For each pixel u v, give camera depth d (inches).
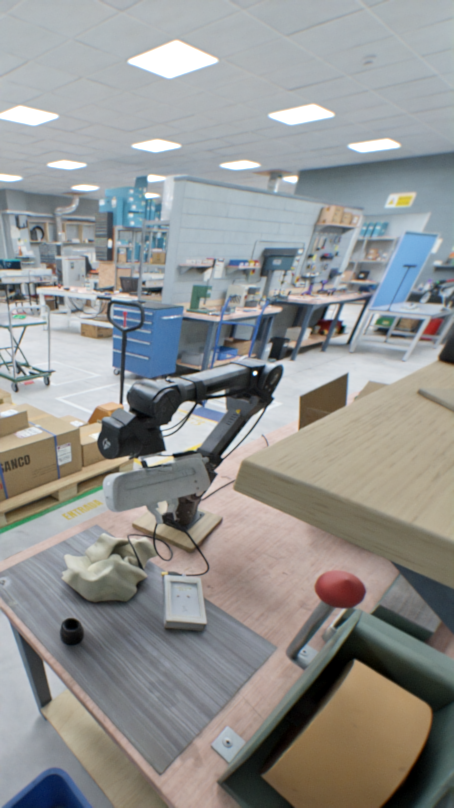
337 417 8.04
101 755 41.44
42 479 89.89
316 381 185.60
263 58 125.97
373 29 109.01
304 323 205.87
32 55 125.83
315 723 13.64
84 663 23.33
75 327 308.62
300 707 16.24
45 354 227.85
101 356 224.97
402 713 13.53
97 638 24.84
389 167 259.43
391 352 241.96
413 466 6.21
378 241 436.91
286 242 197.54
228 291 182.94
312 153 245.41
